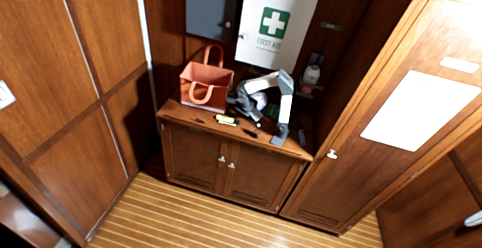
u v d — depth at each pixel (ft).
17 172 3.123
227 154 4.950
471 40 2.561
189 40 4.944
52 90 3.317
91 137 4.394
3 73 2.649
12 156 3.002
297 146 4.537
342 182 4.685
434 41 2.652
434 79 2.920
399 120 3.426
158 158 7.195
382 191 4.546
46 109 3.307
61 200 4.084
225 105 4.718
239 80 5.315
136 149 6.283
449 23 2.506
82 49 3.631
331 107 4.184
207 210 6.233
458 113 3.149
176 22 4.799
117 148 5.364
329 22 4.058
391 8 2.876
